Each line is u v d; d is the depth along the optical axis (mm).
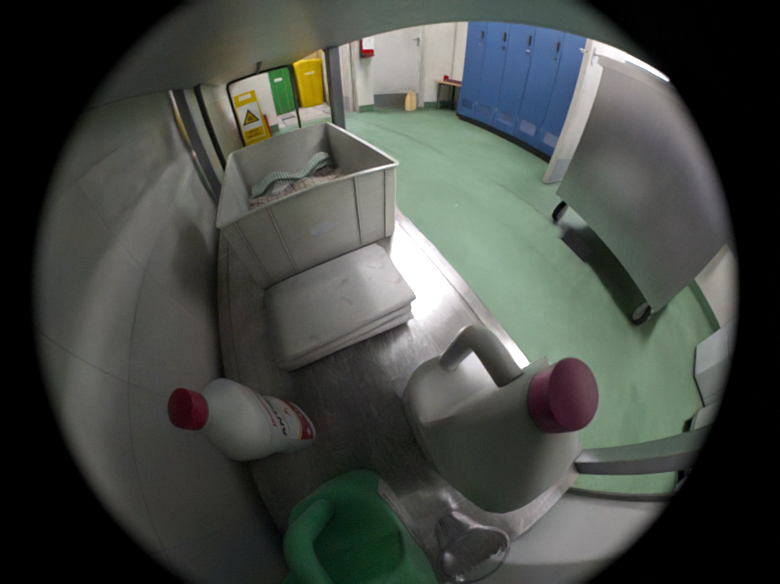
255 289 479
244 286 484
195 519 108
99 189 119
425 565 103
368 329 377
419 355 393
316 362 386
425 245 550
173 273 322
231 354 387
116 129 125
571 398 83
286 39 217
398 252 536
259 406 192
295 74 2285
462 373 244
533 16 68
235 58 232
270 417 195
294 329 349
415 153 1361
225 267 523
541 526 194
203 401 125
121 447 81
